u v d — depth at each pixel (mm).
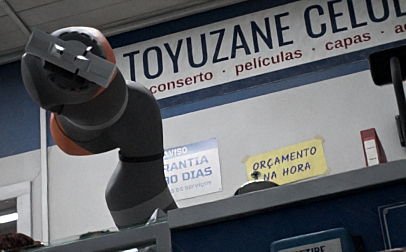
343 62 3666
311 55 3717
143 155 2259
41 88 1852
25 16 3910
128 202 2266
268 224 1313
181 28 3943
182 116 3770
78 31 1802
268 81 3723
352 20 3730
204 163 3655
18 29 3975
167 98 3819
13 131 3966
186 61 3866
